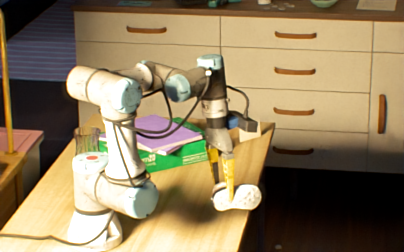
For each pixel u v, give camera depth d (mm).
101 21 4348
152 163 2927
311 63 4265
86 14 4348
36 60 6498
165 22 4306
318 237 4205
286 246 4133
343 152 4367
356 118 4310
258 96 4346
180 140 2944
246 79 4330
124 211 2384
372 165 4366
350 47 4218
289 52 4264
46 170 4871
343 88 4278
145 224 2627
